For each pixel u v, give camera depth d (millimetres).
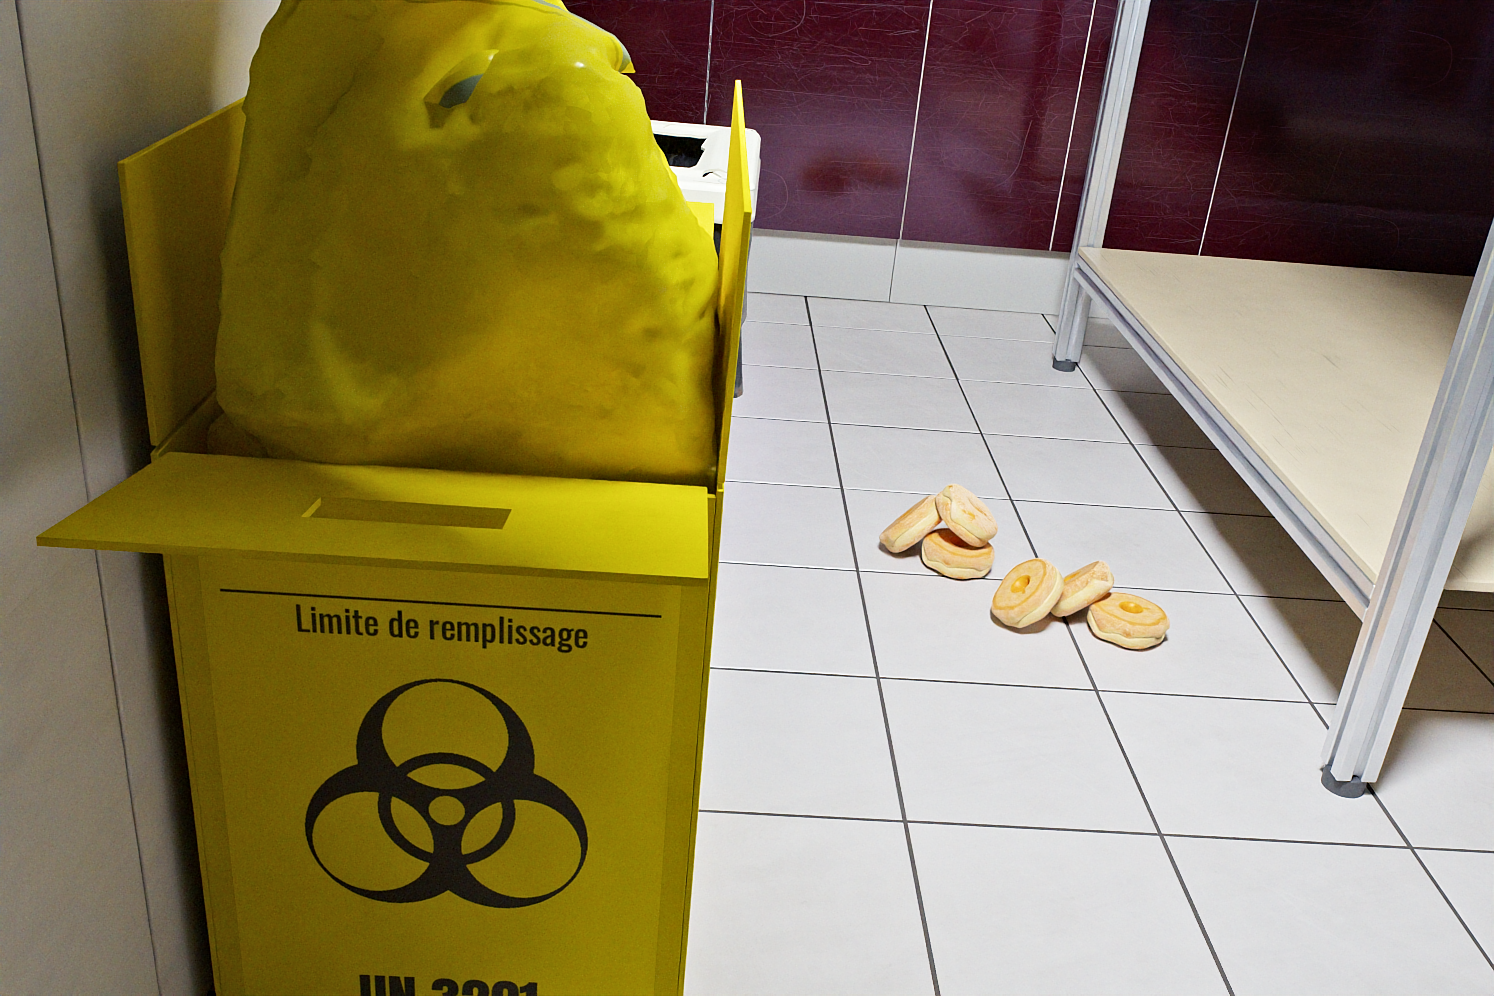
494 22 674
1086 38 2514
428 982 854
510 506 650
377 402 684
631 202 636
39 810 630
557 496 672
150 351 675
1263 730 1462
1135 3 2210
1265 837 1297
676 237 655
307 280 695
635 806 797
